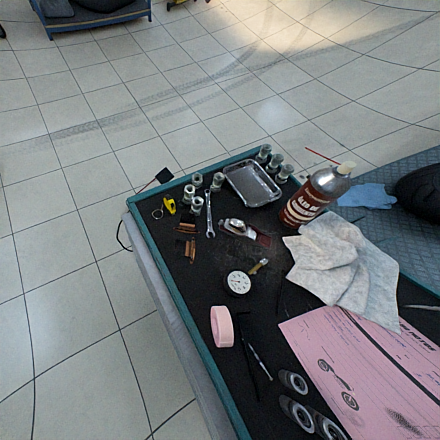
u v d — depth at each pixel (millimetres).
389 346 462
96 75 2300
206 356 437
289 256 539
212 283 507
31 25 2638
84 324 1201
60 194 1602
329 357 445
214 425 423
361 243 511
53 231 1462
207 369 454
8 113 2004
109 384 1082
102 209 1544
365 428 414
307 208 492
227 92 2178
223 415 426
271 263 531
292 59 2409
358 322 475
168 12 2897
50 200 1577
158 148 1826
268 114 2024
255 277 515
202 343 447
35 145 1829
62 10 2497
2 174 1684
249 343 452
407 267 1184
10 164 1731
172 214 594
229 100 2120
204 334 459
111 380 1088
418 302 502
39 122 1960
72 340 1166
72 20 2541
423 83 2081
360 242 513
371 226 1286
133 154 1793
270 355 443
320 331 464
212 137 1887
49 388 1082
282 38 2584
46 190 1618
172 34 2685
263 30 2673
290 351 447
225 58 2455
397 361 453
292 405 382
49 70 2319
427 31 2343
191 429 1019
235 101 2113
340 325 471
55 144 1837
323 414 414
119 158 1771
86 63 2396
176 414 1036
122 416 1034
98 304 1249
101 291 1282
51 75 2283
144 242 585
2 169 1707
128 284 1300
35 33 2585
